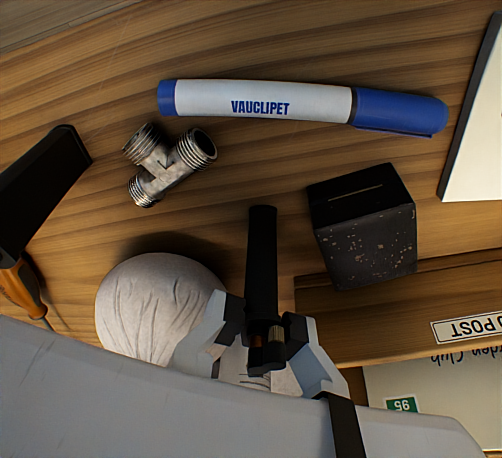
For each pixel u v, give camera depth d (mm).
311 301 210
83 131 149
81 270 237
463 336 163
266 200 181
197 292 174
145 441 65
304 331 129
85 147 156
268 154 159
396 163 159
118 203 185
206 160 140
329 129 147
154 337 158
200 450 68
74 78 129
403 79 126
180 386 80
